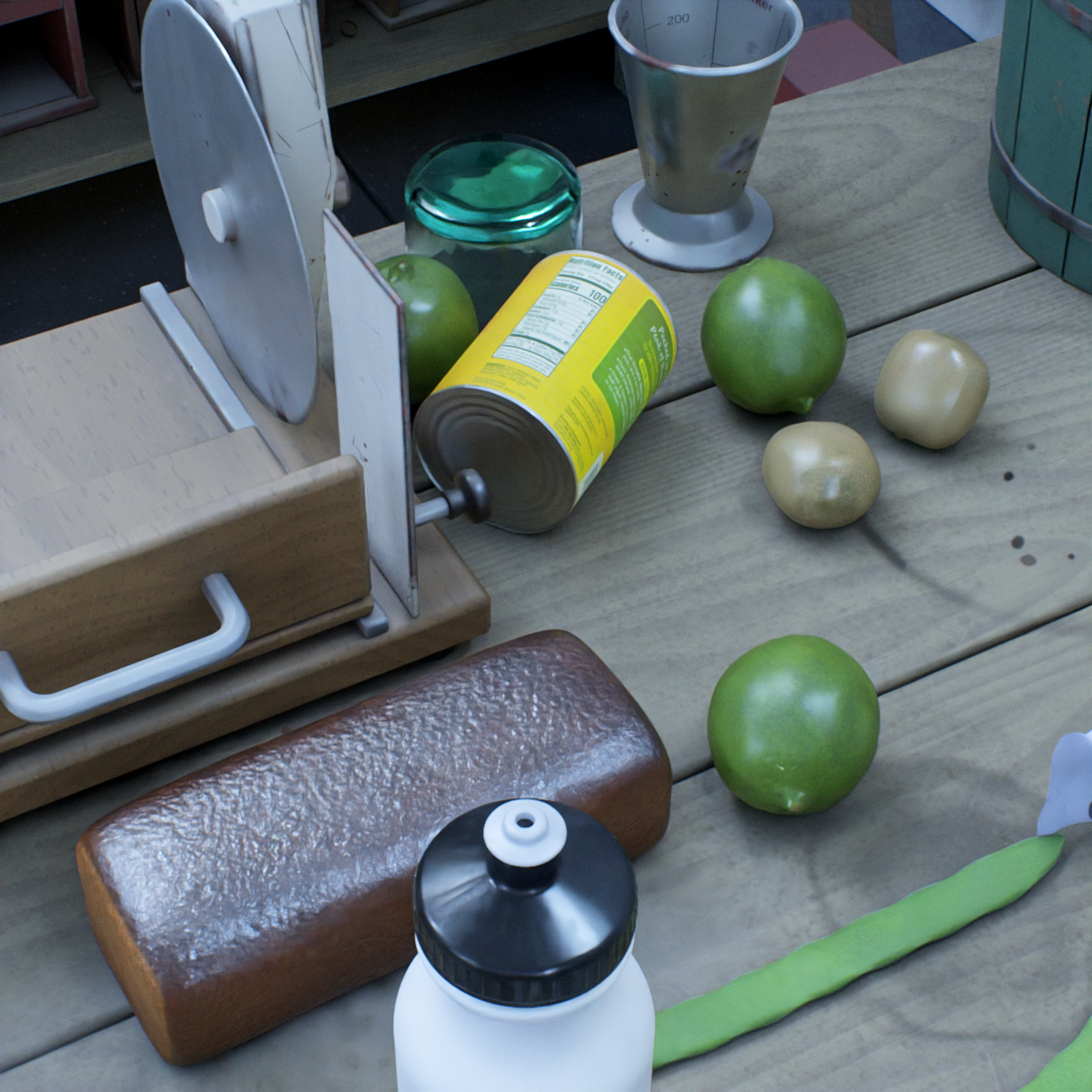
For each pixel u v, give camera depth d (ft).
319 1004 2.542
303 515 2.647
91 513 2.907
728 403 3.329
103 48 7.776
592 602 3.037
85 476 3.043
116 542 2.552
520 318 3.086
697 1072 2.519
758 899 2.688
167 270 7.589
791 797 2.664
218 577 2.631
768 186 3.718
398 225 3.635
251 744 2.855
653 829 2.652
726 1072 2.519
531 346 3.032
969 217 3.661
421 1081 2.018
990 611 3.030
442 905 1.907
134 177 7.967
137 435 3.103
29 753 2.697
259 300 2.938
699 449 3.257
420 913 1.913
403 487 2.700
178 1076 2.510
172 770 2.823
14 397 3.158
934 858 2.734
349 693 2.917
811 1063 2.528
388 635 2.844
